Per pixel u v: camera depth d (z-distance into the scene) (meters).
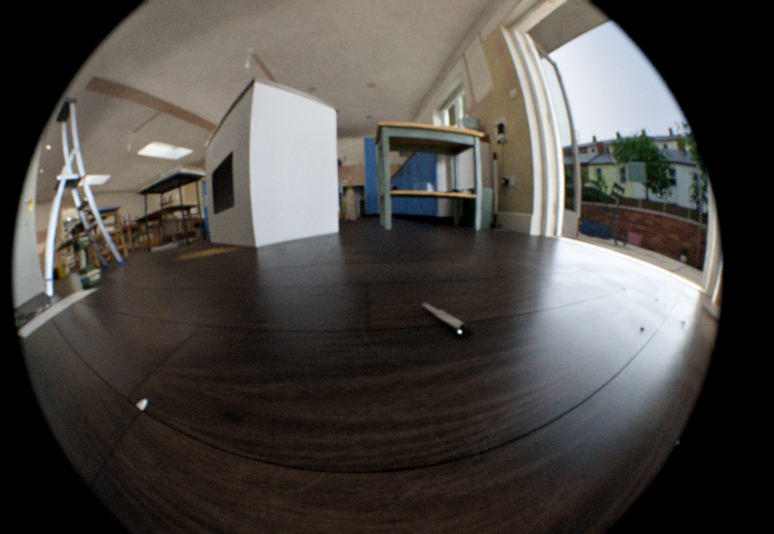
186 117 1.973
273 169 0.794
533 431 0.070
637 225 1.533
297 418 0.099
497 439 0.073
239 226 0.887
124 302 0.232
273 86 0.638
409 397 0.115
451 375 0.130
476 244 0.688
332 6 0.733
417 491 0.055
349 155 4.938
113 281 0.390
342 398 0.117
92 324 0.130
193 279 0.379
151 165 3.042
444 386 0.121
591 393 0.072
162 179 1.173
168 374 0.109
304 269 0.422
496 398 0.101
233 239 0.985
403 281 0.331
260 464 0.065
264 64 1.481
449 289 0.289
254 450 0.072
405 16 0.884
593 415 0.055
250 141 0.663
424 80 2.150
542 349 0.135
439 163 1.602
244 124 0.670
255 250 0.720
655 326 0.080
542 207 1.149
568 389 0.086
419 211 2.288
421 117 3.306
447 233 1.037
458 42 1.163
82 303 0.186
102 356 0.088
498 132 1.278
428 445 0.080
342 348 0.169
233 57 1.139
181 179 1.380
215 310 0.234
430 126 1.095
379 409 0.107
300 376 0.135
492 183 1.641
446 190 1.681
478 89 1.372
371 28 1.106
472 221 1.532
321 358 0.156
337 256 0.534
